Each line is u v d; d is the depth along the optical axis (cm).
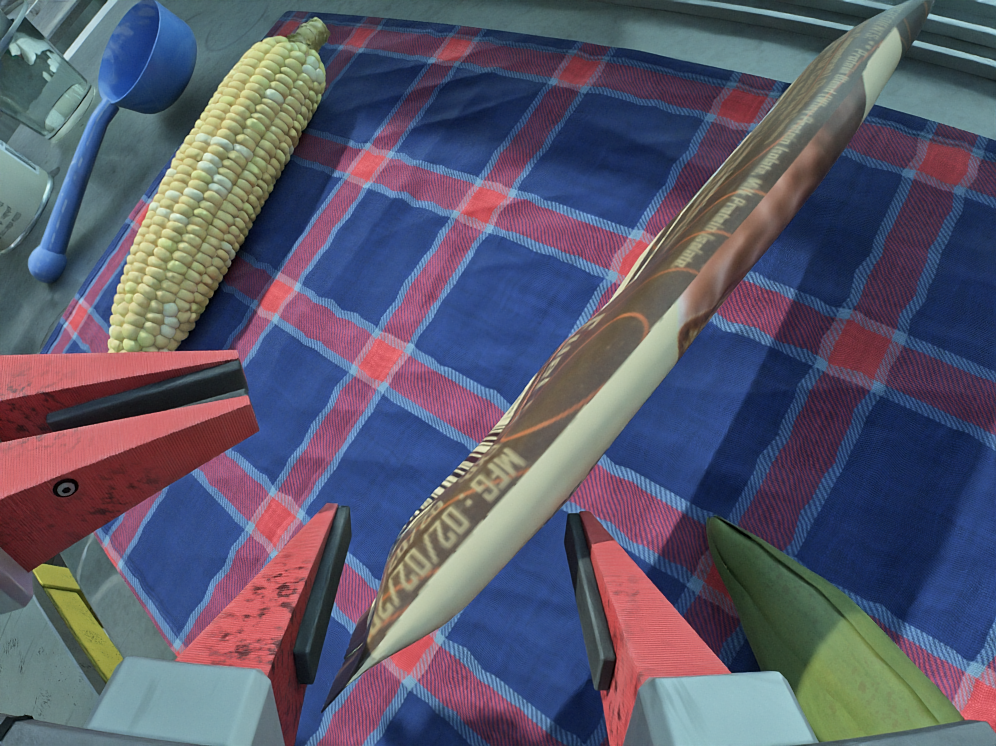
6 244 41.0
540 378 11.1
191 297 25.9
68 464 7.8
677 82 22.4
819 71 11.6
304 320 25.4
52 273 35.8
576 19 25.9
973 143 17.1
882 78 11.1
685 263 9.7
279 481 22.8
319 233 27.0
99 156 40.6
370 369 23.0
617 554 9.0
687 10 23.4
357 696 18.6
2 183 38.4
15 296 38.6
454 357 21.7
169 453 8.7
